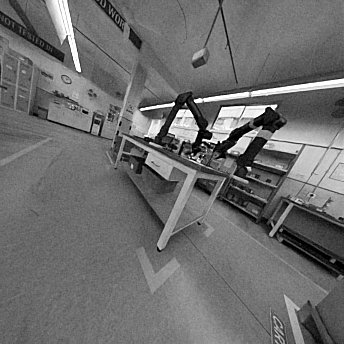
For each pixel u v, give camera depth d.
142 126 6.953
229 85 2.834
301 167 1.865
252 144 0.533
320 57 1.572
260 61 1.969
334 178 1.591
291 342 0.492
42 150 1.438
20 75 3.105
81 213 0.749
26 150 1.269
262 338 0.470
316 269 1.190
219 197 2.734
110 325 0.360
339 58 1.497
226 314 0.509
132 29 2.258
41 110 3.730
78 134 3.623
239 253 0.976
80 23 2.645
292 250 1.424
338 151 1.600
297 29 1.399
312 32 1.370
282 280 0.848
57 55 3.635
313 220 1.678
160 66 2.974
